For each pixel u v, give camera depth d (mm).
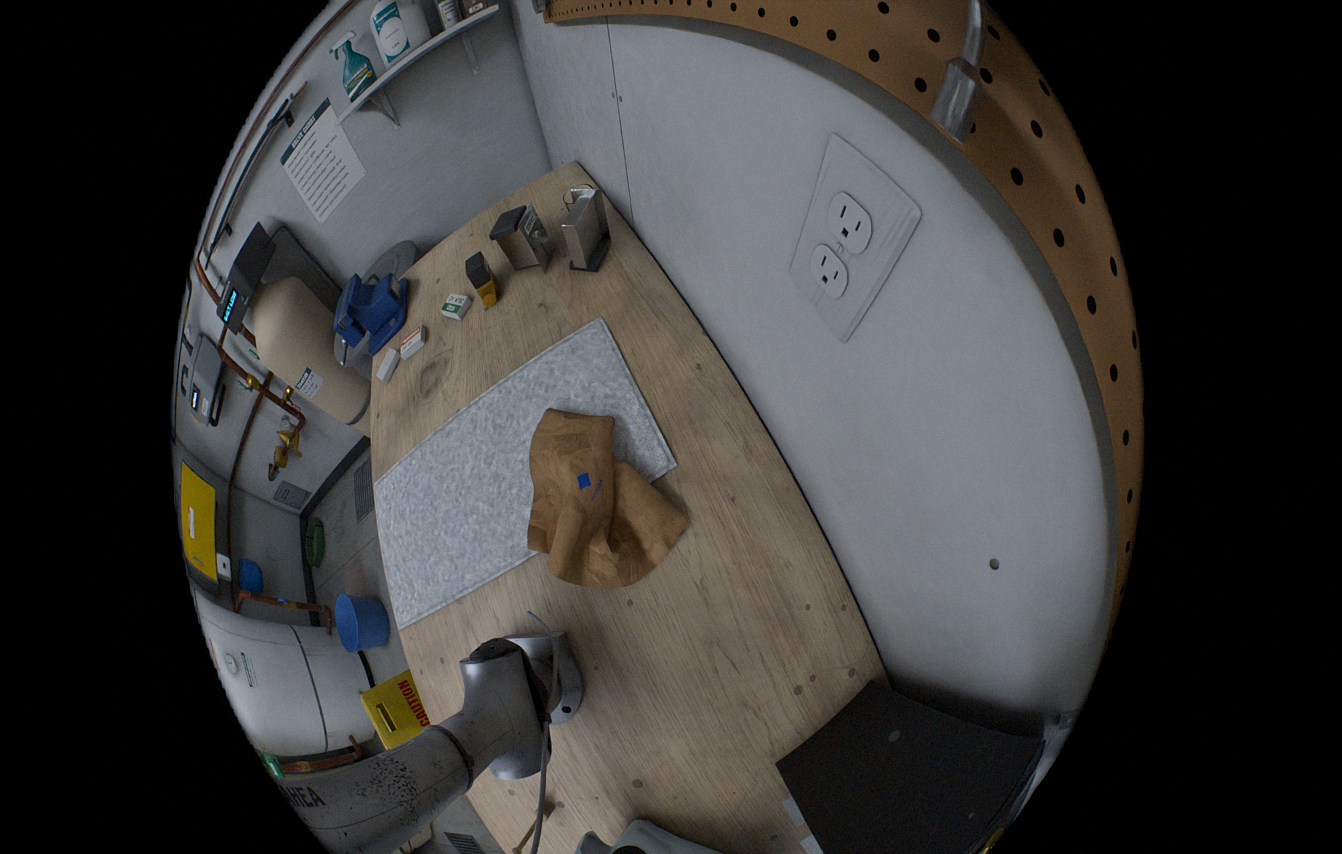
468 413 419
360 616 890
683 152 268
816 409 273
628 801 242
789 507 354
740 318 338
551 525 357
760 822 215
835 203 143
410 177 702
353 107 269
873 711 216
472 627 323
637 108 289
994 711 81
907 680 227
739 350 376
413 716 592
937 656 172
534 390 422
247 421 515
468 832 667
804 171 157
